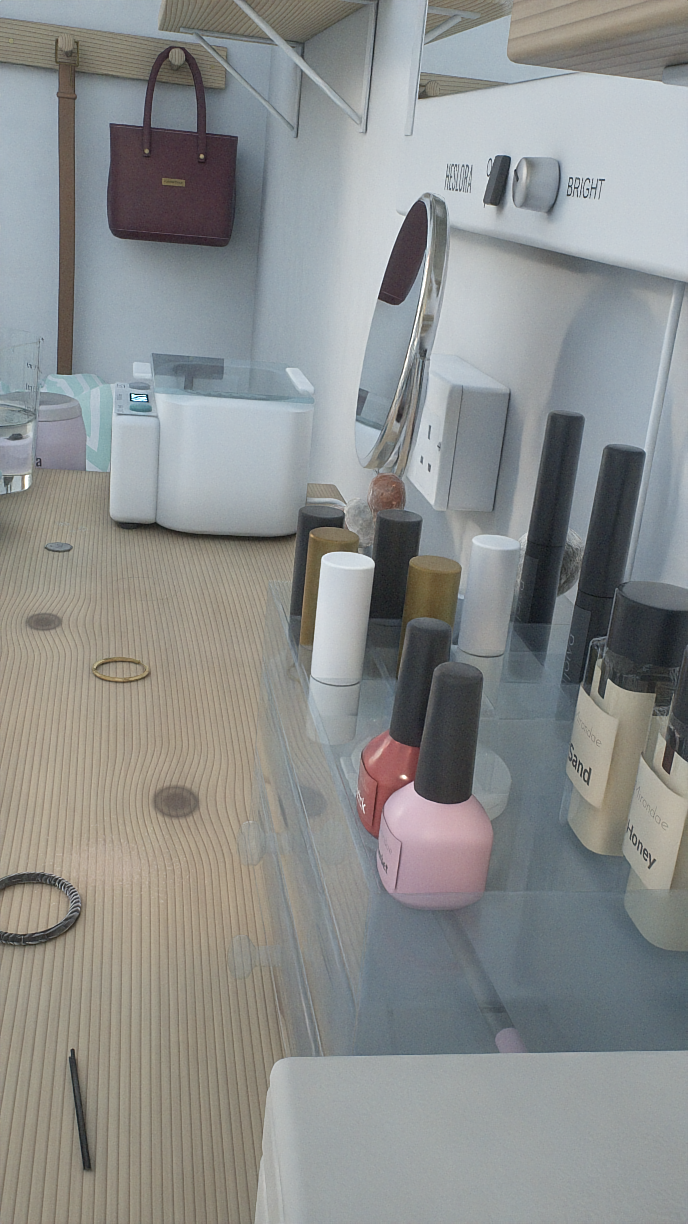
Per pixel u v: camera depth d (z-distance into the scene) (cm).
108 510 104.9
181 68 212.6
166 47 211.0
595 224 56.1
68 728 64.9
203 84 214.1
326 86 126.2
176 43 211.0
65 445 117.4
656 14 23.5
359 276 129.1
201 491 97.8
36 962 46.2
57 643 75.8
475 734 34.4
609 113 55.0
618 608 36.9
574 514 66.5
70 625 78.9
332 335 144.4
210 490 97.9
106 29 210.1
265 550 98.6
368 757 38.7
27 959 46.3
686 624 36.1
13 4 206.3
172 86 215.2
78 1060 41.5
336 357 141.3
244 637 80.0
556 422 49.0
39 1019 43.3
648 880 33.7
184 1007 44.6
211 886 52.2
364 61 130.1
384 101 119.3
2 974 45.4
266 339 209.8
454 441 78.3
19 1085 40.2
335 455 139.9
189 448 96.5
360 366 127.0
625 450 43.2
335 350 142.1
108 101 214.2
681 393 54.3
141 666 73.8
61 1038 42.4
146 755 62.9
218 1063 42.1
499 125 71.1
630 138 52.6
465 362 87.6
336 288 142.7
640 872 34.2
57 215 219.4
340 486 136.2
